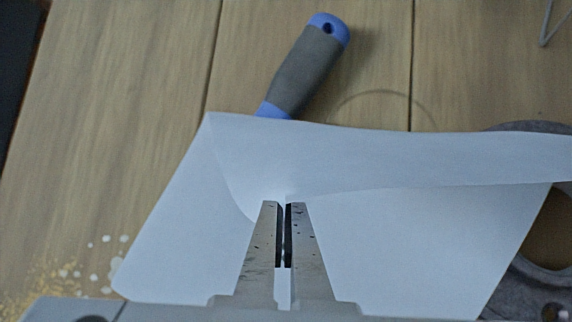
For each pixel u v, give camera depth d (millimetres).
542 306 256
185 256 288
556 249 273
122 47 350
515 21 317
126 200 314
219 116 259
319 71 295
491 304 260
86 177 323
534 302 257
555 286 245
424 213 278
